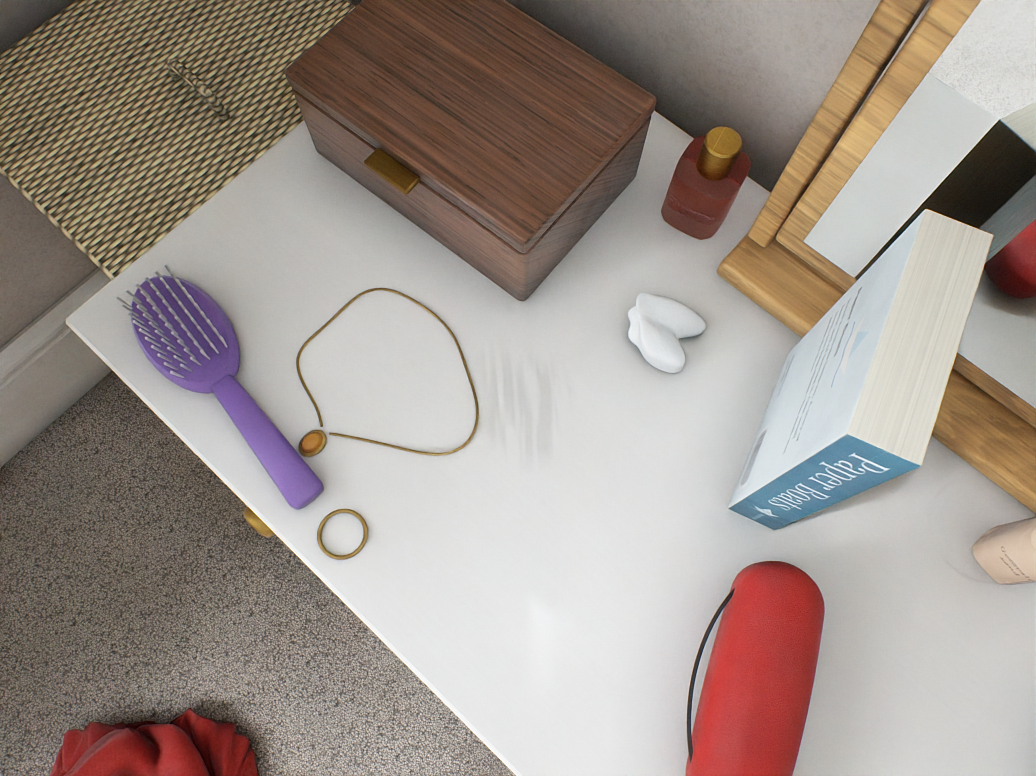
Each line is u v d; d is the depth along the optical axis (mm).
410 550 514
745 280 563
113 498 1278
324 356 560
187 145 802
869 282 418
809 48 515
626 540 517
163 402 548
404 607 502
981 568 512
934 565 512
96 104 819
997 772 471
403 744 1156
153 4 864
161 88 826
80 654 1197
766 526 520
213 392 538
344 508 523
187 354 543
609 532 519
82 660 1194
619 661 492
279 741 1157
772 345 564
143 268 583
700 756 442
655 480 531
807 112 557
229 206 601
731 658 456
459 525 520
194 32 851
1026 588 508
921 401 342
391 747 1155
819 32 501
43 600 1223
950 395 533
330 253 588
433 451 537
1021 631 499
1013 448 521
